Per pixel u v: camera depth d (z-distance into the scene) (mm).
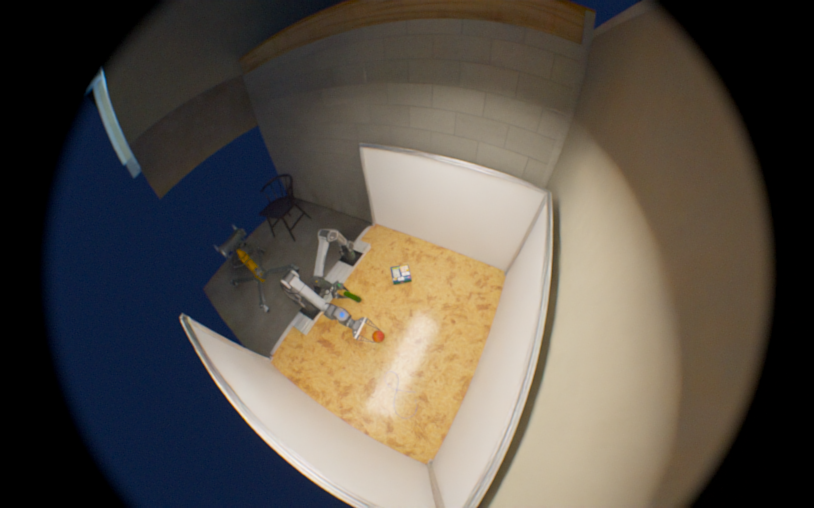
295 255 2657
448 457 659
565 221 775
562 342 468
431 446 878
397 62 1126
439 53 966
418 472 662
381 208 1618
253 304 2236
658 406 102
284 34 1036
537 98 929
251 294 2318
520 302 835
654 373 137
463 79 1067
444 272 1498
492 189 1058
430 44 927
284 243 2798
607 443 152
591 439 189
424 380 1093
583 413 249
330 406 1004
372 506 278
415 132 1595
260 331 2039
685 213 130
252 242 2859
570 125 932
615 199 380
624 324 251
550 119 989
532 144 1200
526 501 208
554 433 293
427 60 1041
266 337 2002
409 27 851
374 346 1213
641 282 234
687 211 125
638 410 134
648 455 71
